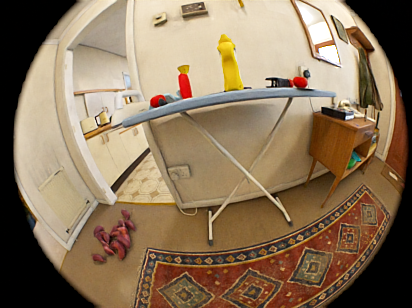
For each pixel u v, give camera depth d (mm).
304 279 192
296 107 622
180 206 943
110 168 1216
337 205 507
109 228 698
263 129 685
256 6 330
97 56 979
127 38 396
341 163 406
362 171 568
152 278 354
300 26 353
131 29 365
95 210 889
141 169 1783
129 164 1649
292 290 164
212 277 389
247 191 897
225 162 775
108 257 405
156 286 302
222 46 240
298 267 289
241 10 360
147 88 567
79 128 713
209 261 496
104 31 635
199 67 536
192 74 551
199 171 800
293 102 609
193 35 450
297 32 387
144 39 430
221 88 586
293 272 275
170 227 777
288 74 536
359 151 453
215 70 544
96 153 1009
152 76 540
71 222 446
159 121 652
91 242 468
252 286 287
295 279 224
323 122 533
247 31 434
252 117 654
